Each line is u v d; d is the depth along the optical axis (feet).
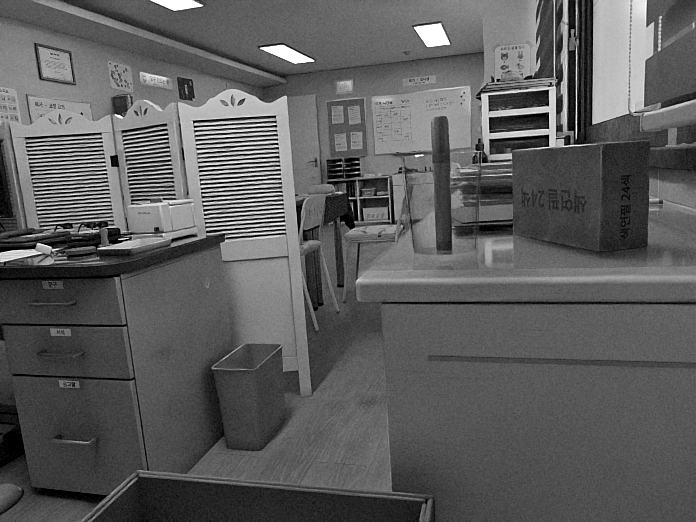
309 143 28.791
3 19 14.062
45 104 15.262
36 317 5.150
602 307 1.411
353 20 18.766
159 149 7.137
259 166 7.033
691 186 2.758
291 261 7.236
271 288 7.294
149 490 1.707
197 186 6.958
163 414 5.462
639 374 1.418
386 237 12.094
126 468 5.206
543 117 6.674
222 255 7.138
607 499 1.501
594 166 1.586
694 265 1.448
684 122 2.183
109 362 5.024
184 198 7.009
